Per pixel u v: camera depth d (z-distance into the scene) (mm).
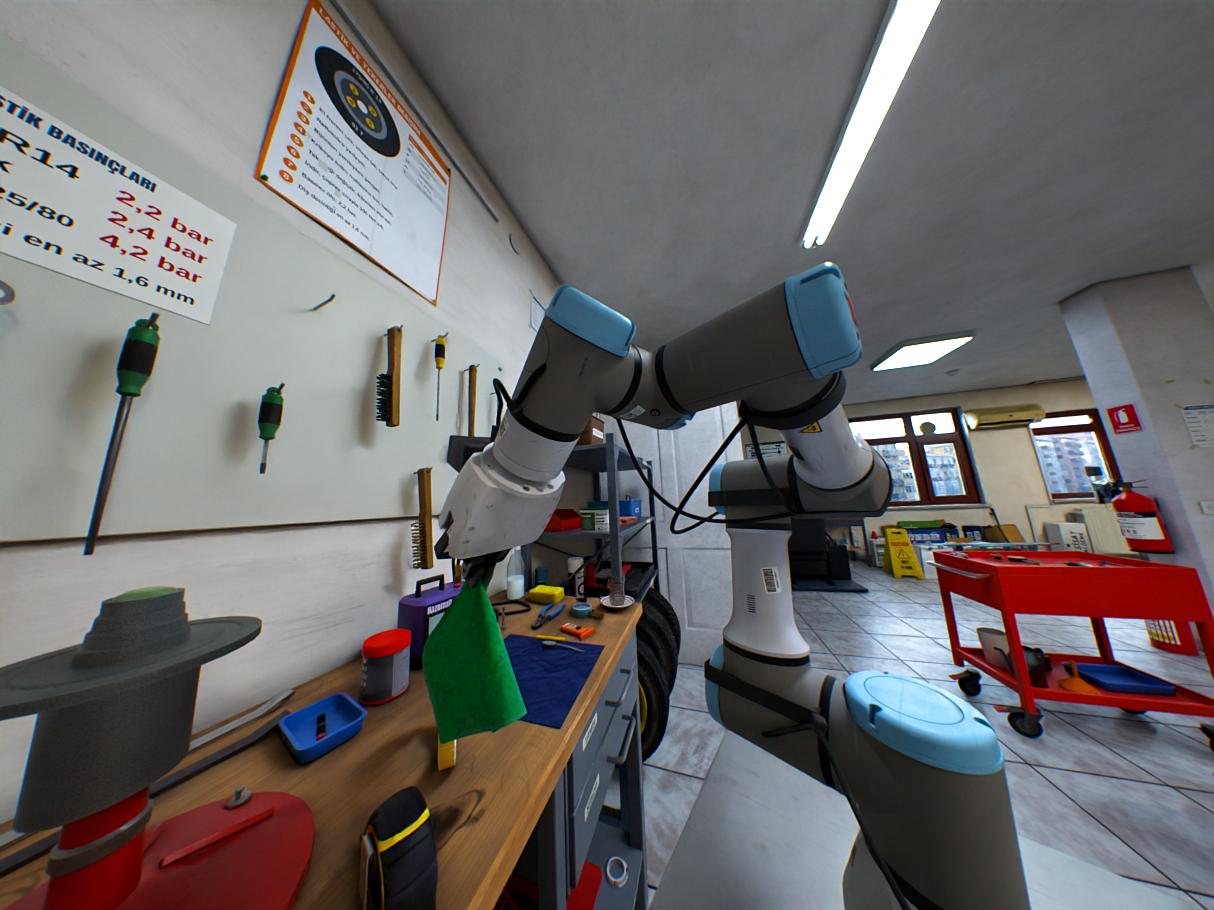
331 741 359
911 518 4257
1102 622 1311
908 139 1105
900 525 4055
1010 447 3963
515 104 989
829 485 251
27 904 194
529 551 1204
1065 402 3816
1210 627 992
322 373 581
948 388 4113
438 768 337
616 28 820
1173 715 1178
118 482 346
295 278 546
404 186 812
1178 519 1649
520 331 1378
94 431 333
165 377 389
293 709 437
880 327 2491
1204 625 1001
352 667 559
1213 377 1652
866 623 2314
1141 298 1821
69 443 317
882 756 201
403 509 727
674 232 1544
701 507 2040
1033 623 2088
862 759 208
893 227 1508
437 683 287
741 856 270
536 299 1557
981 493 4033
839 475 243
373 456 668
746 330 164
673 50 868
